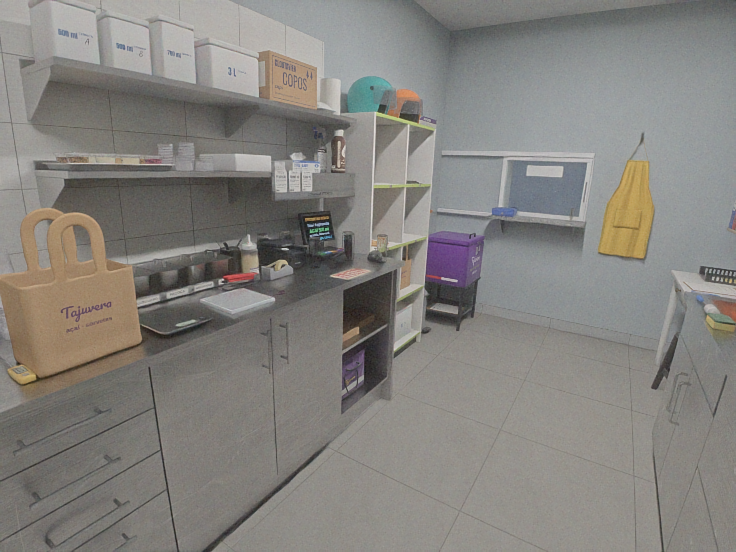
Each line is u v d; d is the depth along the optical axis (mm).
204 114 1659
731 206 2760
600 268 3328
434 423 2203
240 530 1490
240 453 1381
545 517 1591
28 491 824
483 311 3977
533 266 3630
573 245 3408
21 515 817
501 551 1438
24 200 1180
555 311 3604
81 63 1029
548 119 3307
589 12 2979
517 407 2377
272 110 1775
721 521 911
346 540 1469
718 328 1293
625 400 2472
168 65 1291
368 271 1904
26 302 806
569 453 1979
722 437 1031
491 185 3685
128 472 1026
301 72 1765
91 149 1317
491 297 3911
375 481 1768
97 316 941
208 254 1675
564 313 3564
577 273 3436
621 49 2923
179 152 1548
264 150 1976
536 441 2069
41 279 955
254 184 1726
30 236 920
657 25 2770
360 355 2166
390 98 2415
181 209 1647
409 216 3074
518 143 3479
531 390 2572
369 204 2268
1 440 769
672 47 2751
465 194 3838
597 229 3280
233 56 1463
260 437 1458
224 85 1455
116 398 969
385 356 2334
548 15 3096
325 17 2176
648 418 2282
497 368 2858
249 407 1383
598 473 1841
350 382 2137
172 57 1297
